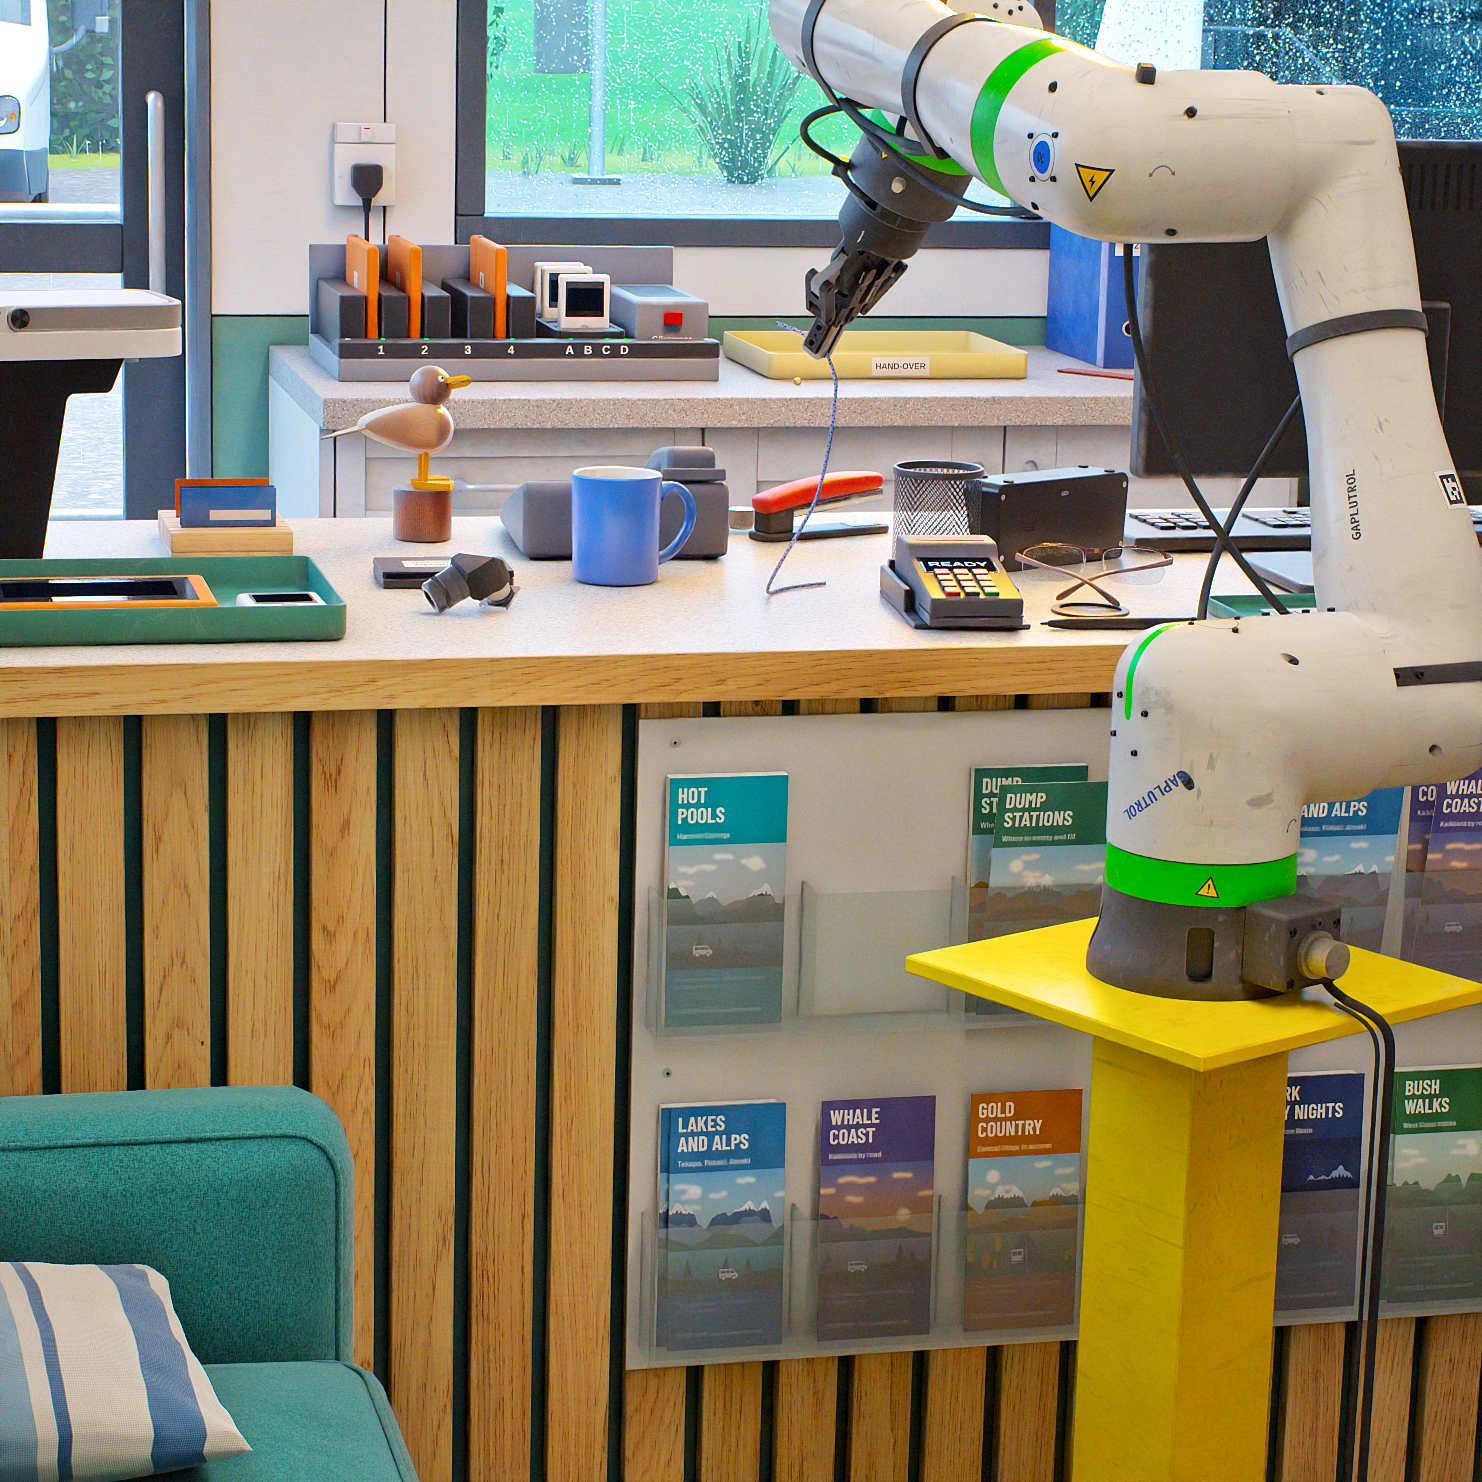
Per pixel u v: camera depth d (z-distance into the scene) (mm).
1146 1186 2625
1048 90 2636
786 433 4738
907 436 4778
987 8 3013
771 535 3492
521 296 4808
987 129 2683
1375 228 2671
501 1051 3021
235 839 2929
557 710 2980
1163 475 3264
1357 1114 3200
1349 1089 3194
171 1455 2472
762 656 2962
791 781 3025
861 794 3042
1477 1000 2609
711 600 3183
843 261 3147
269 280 5078
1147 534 3501
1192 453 3265
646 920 3021
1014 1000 2566
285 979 2964
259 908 2946
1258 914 2539
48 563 3121
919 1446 3212
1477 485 5458
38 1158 2753
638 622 3072
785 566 3364
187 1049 2957
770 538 3491
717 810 2999
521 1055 3026
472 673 2907
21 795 2881
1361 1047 3203
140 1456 2467
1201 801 2537
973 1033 3113
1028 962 2642
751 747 3011
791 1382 3147
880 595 3229
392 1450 2649
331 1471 2561
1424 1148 3219
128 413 5146
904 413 4728
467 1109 3046
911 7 2859
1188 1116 2584
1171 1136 2600
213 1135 2786
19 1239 2750
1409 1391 3295
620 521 3218
